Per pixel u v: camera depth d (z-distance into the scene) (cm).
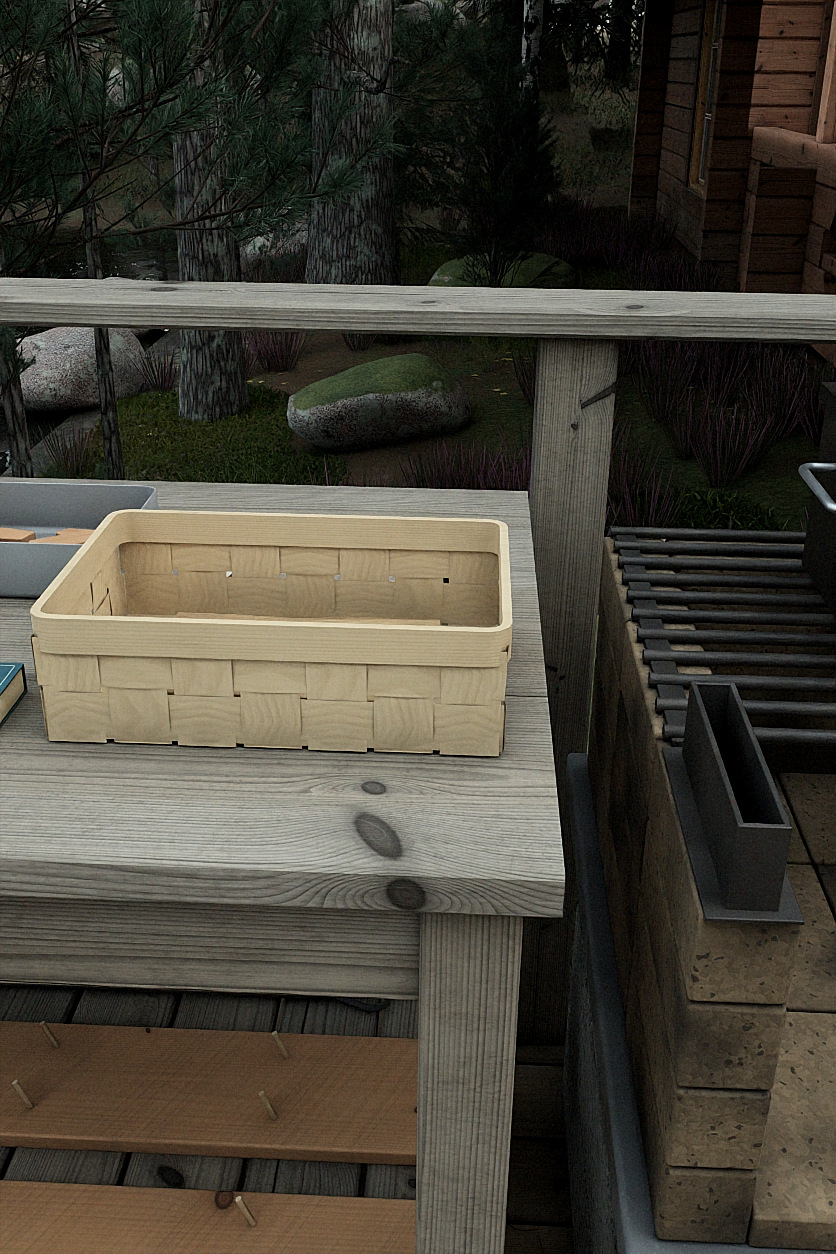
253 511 119.5
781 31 647.1
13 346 330.9
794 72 655.9
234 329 124.3
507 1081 75.7
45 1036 128.3
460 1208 80.5
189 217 571.7
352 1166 115.9
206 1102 120.4
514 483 400.1
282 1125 118.0
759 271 558.1
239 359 609.1
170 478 522.1
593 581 135.8
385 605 95.1
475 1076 75.6
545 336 123.1
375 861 67.8
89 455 580.3
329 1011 134.7
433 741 77.7
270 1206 109.6
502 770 76.6
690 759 82.2
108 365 496.1
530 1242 137.0
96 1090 121.7
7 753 77.7
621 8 2037.3
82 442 555.7
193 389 605.8
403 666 75.4
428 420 514.1
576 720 143.3
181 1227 107.6
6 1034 128.4
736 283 702.1
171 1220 108.2
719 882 71.9
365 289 130.2
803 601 108.8
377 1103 120.6
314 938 73.0
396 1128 117.8
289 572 94.3
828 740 86.7
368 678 76.0
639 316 121.5
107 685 77.0
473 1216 80.8
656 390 482.8
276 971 74.2
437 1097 76.5
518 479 387.4
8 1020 132.8
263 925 72.7
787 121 665.2
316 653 75.1
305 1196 110.7
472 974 72.3
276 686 76.4
